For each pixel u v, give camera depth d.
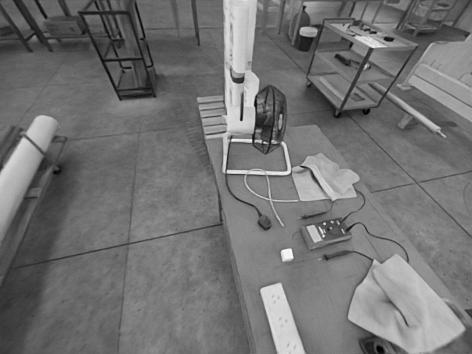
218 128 2.059
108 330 1.110
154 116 2.383
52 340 1.074
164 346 1.077
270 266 0.607
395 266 0.616
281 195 0.774
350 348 0.493
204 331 1.124
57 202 1.602
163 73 3.096
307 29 3.835
